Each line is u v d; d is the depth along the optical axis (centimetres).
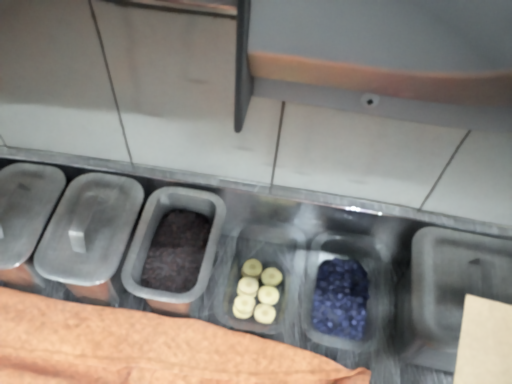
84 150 54.5
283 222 56.2
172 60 40.1
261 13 9.7
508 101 11.1
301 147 46.5
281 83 12.8
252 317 55.8
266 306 54.5
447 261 47.6
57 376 48.0
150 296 46.0
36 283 55.2
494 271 43.9
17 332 52.0
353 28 9.5
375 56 9.9
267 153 48.4
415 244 48.3
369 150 44.7
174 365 49.0
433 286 46.1
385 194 50.0
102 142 52.4
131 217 50.6
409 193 48.9
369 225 53.1
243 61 10.6
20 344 51.6
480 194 46.3
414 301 45.0
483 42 9.4
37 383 46.7
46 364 51.0
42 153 56.0
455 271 47.0
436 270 47.1
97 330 51.9
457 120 12.6
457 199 47.8
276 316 55.8
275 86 13.0
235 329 55.0
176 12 35.9
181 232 52.7
